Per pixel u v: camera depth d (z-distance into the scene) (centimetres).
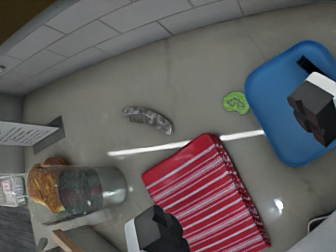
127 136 53.1
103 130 56.1
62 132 62.3
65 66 57.3
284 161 38.3
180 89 48.7
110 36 47.0
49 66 55.4
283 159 38.7
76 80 61.6
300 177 37.8
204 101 46.4
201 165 44.3
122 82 54.9
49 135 64.8
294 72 39.3
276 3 39.1
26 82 62.1
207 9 41.2
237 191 40.4
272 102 40.8
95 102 57.9
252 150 41.9
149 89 51.7
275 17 41.4
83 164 58.1
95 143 56.9
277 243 38.1
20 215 215.2
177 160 45.6
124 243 51.5
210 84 46.2
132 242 8.0
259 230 38.2
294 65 39.4
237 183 41.3
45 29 39.4
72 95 61.7
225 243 41.2
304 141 37.8
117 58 56.2
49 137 64.7
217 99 45.4
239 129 43.2
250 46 43.3
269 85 41.2
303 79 38.5
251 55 43.1
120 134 53.9
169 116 49.2
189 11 41.5
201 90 46.8
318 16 37.6
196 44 48.0
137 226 8.5
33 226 66.9
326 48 34.7
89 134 57.9
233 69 44.4
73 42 46.6
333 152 35.5
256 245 37.9
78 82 61.1
